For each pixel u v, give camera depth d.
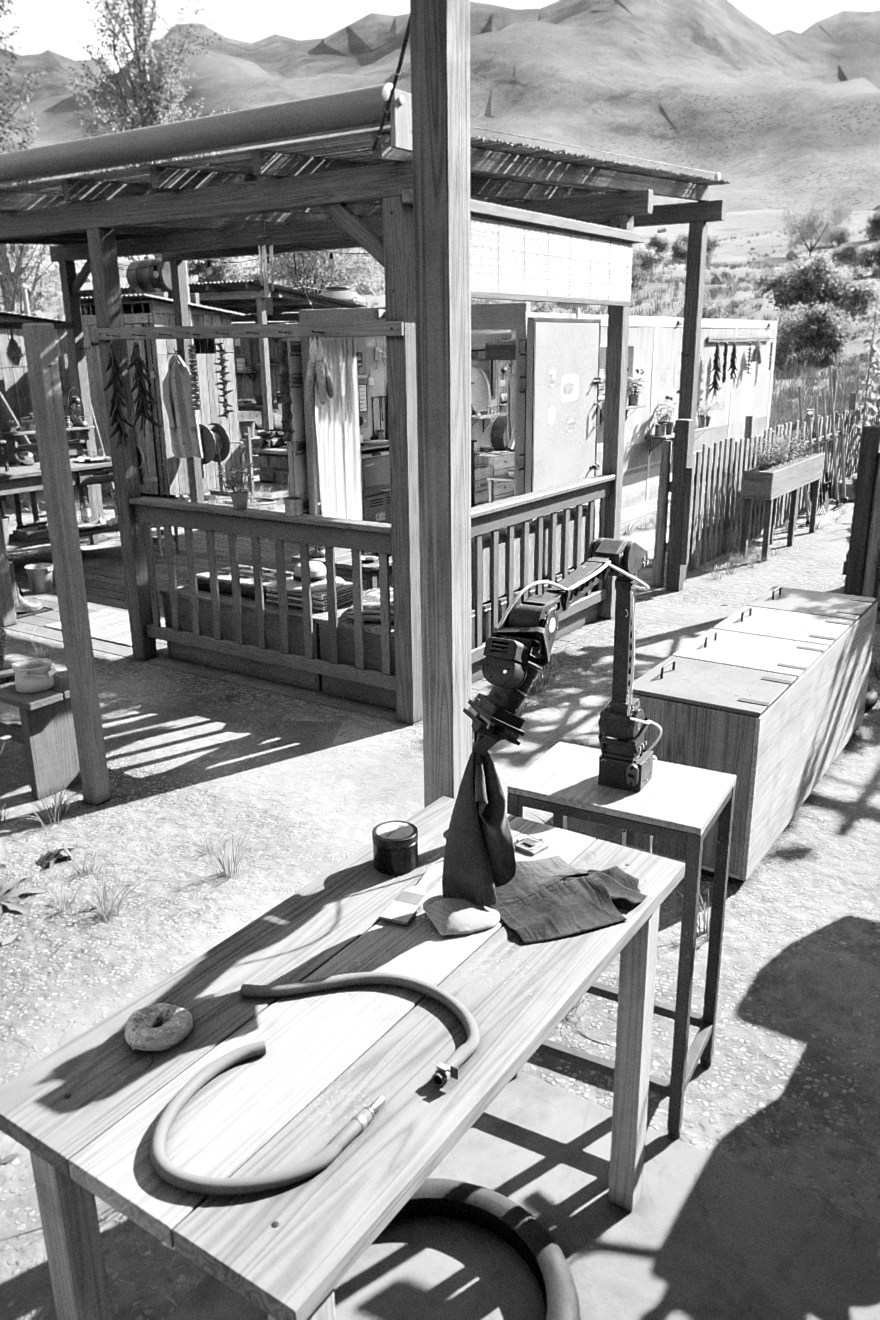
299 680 5.250
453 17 1.769
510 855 1.736
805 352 29.494
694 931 2.101
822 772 4.044
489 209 4.451
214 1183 1.162
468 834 1.691
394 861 1.854
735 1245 1.997
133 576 5.580
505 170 4.647
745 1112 2.343
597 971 1.597
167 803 3.952
